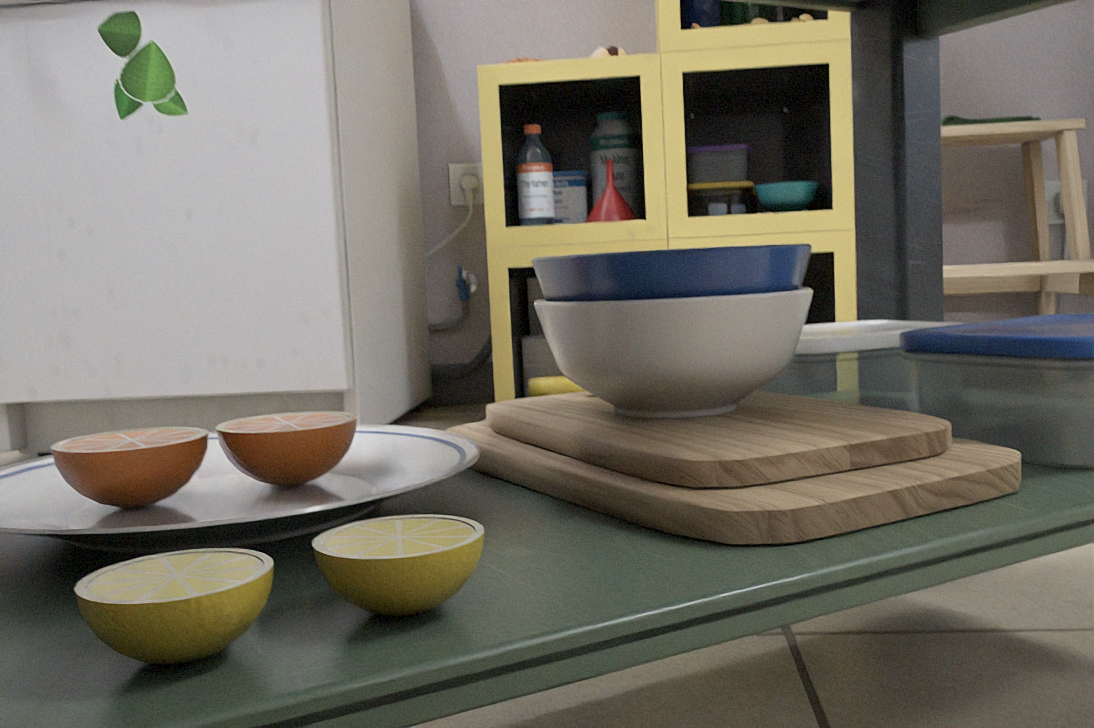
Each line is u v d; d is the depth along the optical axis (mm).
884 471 448
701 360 500
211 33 1506
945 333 545
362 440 596
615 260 495
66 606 366
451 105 2101
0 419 1643
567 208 1952
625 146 1959
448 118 2104
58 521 470
